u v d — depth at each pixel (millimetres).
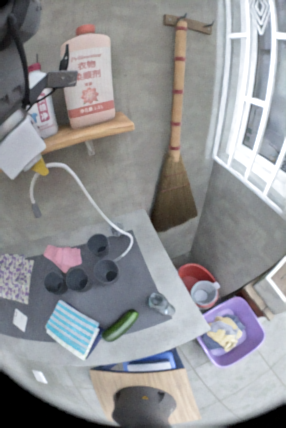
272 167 503
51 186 459
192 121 556
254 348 503
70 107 266
